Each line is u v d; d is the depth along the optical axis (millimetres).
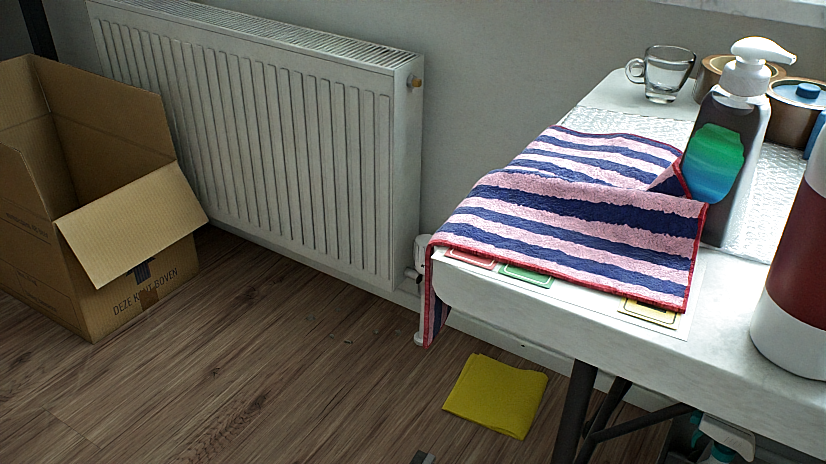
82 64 1879
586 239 588
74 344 1484
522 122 1205
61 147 1783
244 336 1515
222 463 1232
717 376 469
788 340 452
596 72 1087
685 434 1247
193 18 1373
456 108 1268
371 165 1267
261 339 1508
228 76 1369
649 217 577
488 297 552
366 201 1321
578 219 607
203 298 1624
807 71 924
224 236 1848
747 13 878
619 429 929
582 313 513
